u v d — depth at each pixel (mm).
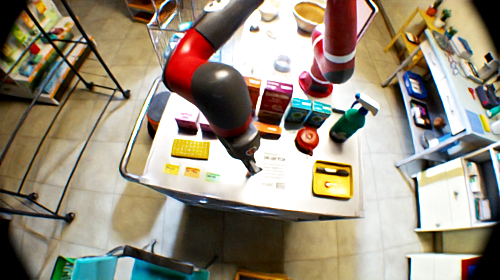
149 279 872
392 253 1437
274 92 646
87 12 2318
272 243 1422
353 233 1493
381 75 2268
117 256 784
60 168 1452
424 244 1477
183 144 710
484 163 1164
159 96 1346
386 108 2056
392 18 2670
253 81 641
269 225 1475
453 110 1161
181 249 1342
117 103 1762
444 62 1239
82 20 2239
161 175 675
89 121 1659
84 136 1596
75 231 1275
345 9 424
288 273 1339
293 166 735
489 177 1097
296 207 676
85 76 1857
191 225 1420
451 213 1179
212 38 394
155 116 1282
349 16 444
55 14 1544
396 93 2177
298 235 1460
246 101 340
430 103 1789
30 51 1393
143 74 1921
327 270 1363
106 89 1814
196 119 693
